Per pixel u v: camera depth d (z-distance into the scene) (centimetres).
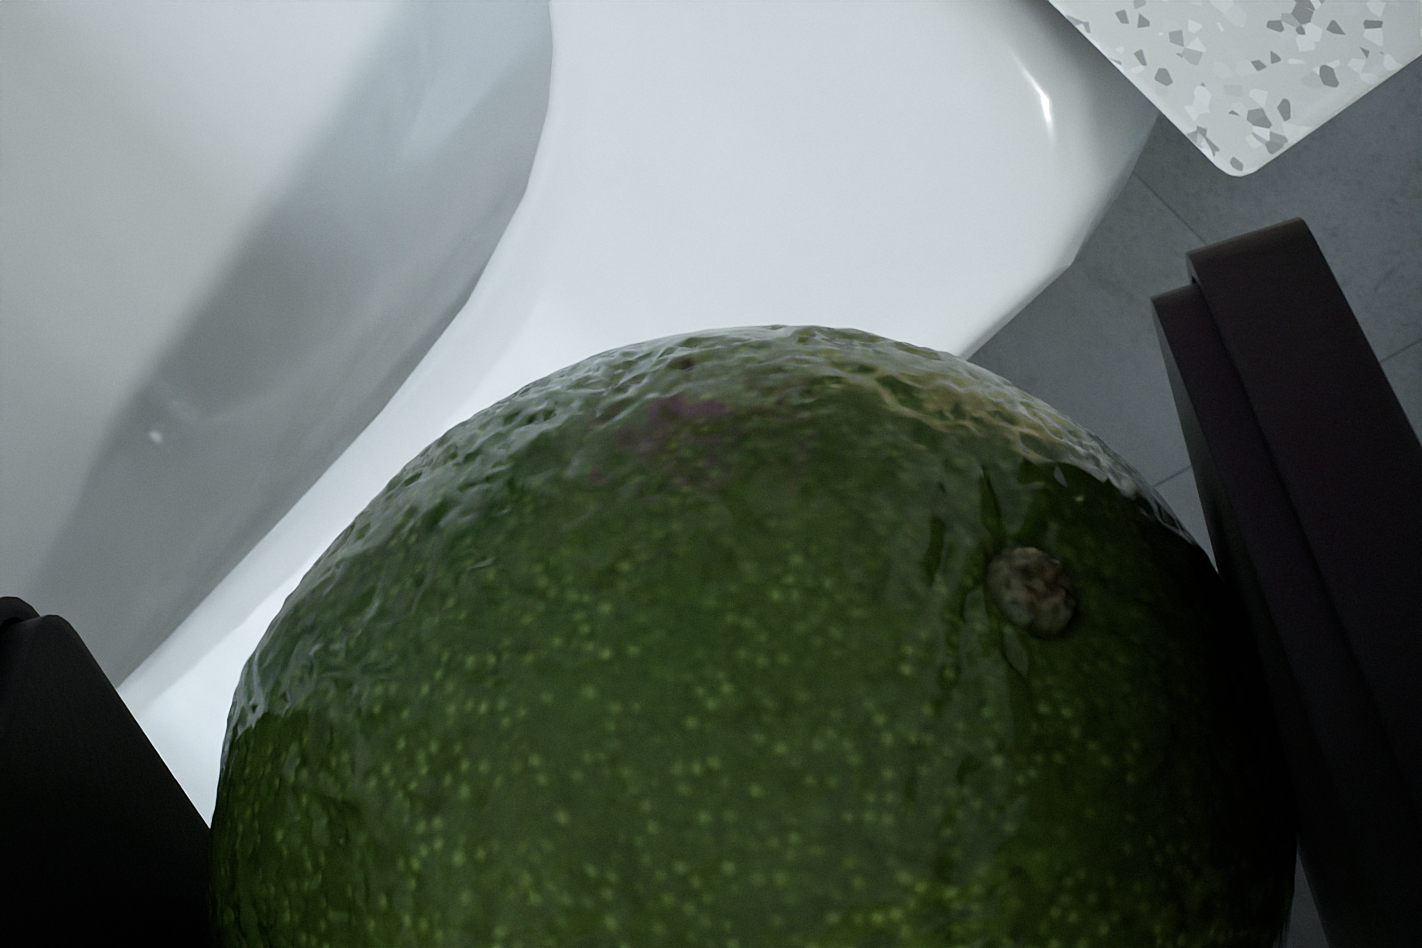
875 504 8.1
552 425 9.0
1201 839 7.9
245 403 72.4
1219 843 7.9
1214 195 137.6
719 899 7.4
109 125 69.6
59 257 75.4
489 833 7.7
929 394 8.9
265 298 69.5
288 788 8.5
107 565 73.2
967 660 7.8
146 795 10.0
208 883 9.2
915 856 7.4
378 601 8.7
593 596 8.0
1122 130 27.3
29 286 76.3
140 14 64.8
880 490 8.2
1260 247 8.5
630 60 30.5
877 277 30.2
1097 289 148.7
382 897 7.9
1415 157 126.5
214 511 70.6
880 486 8.2
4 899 8.5
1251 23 24.0
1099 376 153.6
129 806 9.8
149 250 72.4
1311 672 6.7
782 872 7.4
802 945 7.3
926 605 7.9
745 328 9.7
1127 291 147.1
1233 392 8.0
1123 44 25.2
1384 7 22.8
